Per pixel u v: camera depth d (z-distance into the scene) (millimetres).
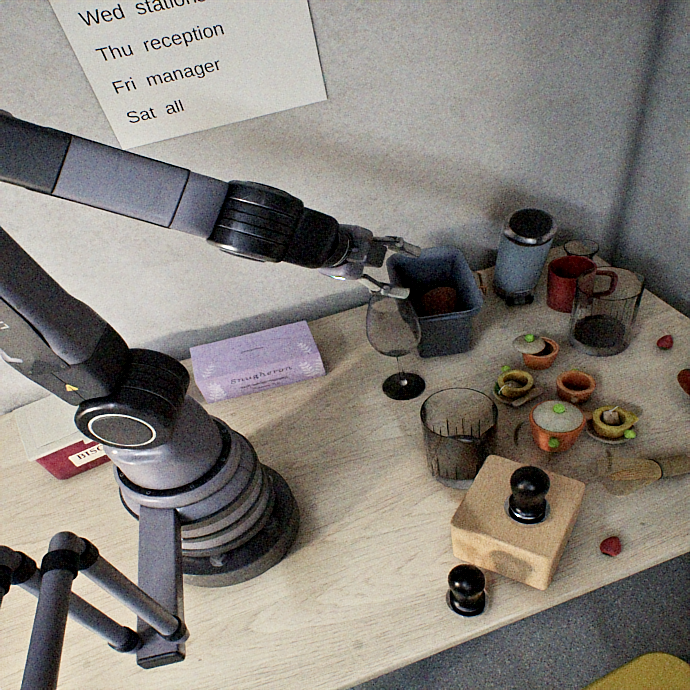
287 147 989
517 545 724
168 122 898
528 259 1049
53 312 557
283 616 799
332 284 1224
